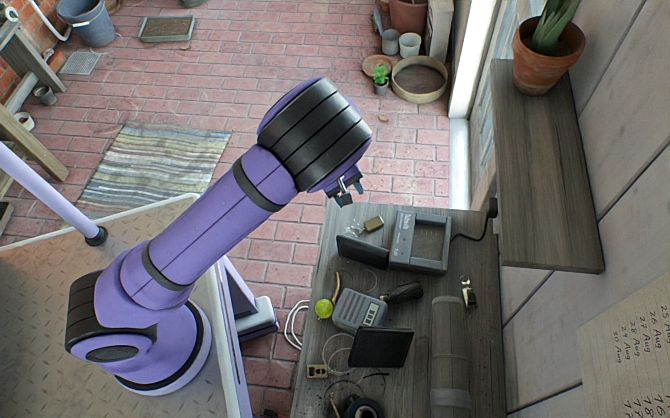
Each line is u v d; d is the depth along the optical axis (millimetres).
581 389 584
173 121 2486
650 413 427
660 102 458
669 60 449
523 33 666
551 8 618
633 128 508
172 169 2301
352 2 2973
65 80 2714
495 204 956
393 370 968
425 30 2642
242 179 494
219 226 525
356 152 469
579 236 568
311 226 2086
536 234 572
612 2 588
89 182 2279
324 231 1159
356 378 963
